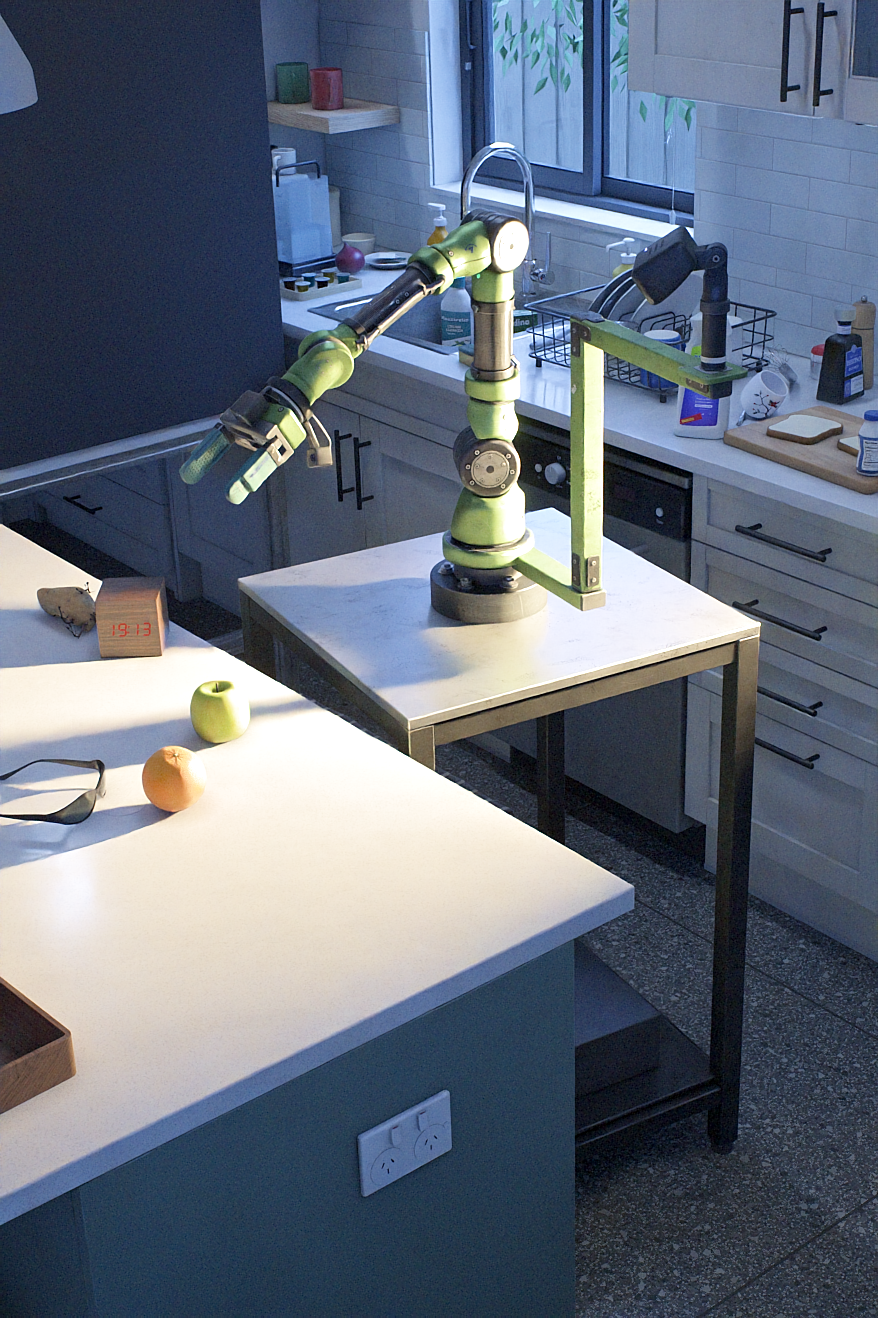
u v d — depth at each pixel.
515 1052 2.019
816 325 3.840
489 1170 2.054
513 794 4.116
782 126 3.759
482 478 2.617
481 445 2.598
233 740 2.401
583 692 2.530
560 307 4.298
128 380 3.953
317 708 2.477
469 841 2.156
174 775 2.197
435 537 2.977
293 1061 1.809
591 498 2.477
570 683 2.511
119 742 2.404
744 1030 3.323
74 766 2.349
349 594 2.778
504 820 2.198
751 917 3.649
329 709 4.495
